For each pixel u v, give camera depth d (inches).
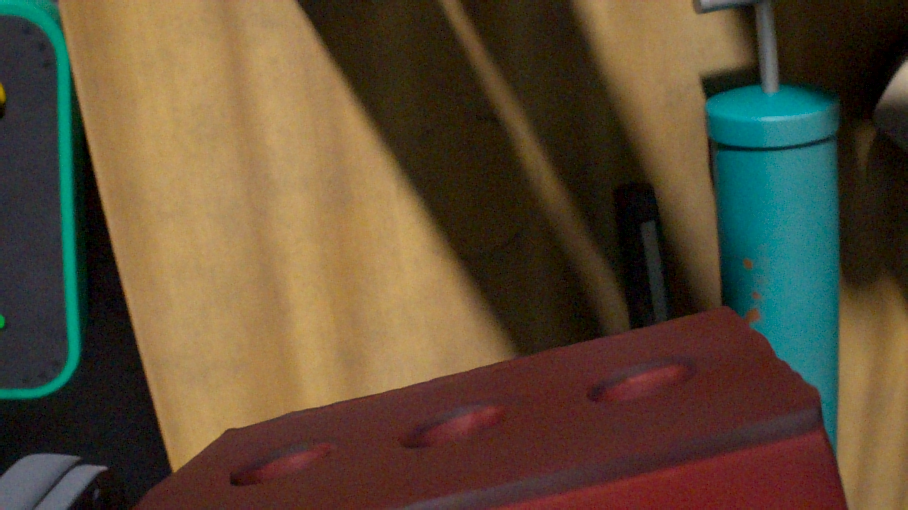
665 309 16.90
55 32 38.05
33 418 53.46
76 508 3.78
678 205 18.15
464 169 16.77
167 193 15.53
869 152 18.99
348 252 16.70
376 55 15.71
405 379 17.81
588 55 16.69
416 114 16.22
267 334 16.80
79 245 42.31
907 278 20.38
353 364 17.42
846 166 18.94
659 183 17.89
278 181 15.97
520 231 17.44
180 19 14.69
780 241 16.45
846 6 17.75
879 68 18.41
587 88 16.89
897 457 22.19
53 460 4.02
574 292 18.16
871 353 20.79
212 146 15.48
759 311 17.16
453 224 17.05
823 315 17.07
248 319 16.61
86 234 46.72
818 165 16.00
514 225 17.37
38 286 41.22
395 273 17.06
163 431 16.90
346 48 15.55
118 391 54.33
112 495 4.12
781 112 15.65
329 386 17.44
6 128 38.70
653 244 16.40
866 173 19.14
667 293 16.91
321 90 15.66
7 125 38.67
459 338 17.82
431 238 17.03
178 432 16.95
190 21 14.75
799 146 15.77
